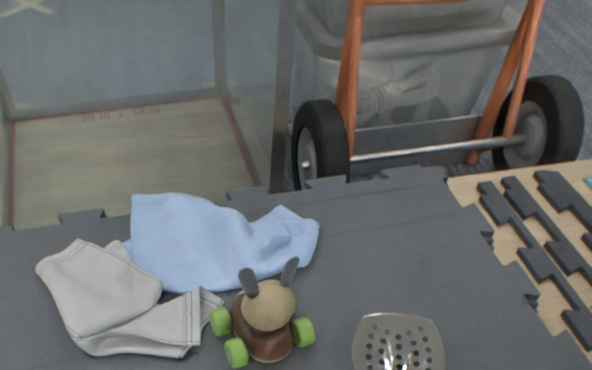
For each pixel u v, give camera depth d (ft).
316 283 2.018
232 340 1.741
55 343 1.849
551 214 2.452
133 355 1.822
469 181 2.586
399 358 1.823
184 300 1.864
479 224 2.214
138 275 1.874
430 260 2.092
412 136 3.329
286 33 2.196
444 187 2.350
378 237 2.165
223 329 1.803
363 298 1.977
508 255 2.298
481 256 2.107
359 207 2.270
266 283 1.630
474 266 2.075
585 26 4.727
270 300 1.607
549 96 2.913
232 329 1.824
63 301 1.853
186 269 2.010
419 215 2.243
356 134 3.233
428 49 2.933
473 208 2.271
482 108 3.961
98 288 1.944
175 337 1.811
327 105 2.768
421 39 2.882
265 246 1.969
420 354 1.755
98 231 2.173
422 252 2.117
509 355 1.834
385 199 2.301
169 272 2.014
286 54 2.266
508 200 2.490
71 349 1.835
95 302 1.866
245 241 1.947
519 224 2.363
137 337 1.788
